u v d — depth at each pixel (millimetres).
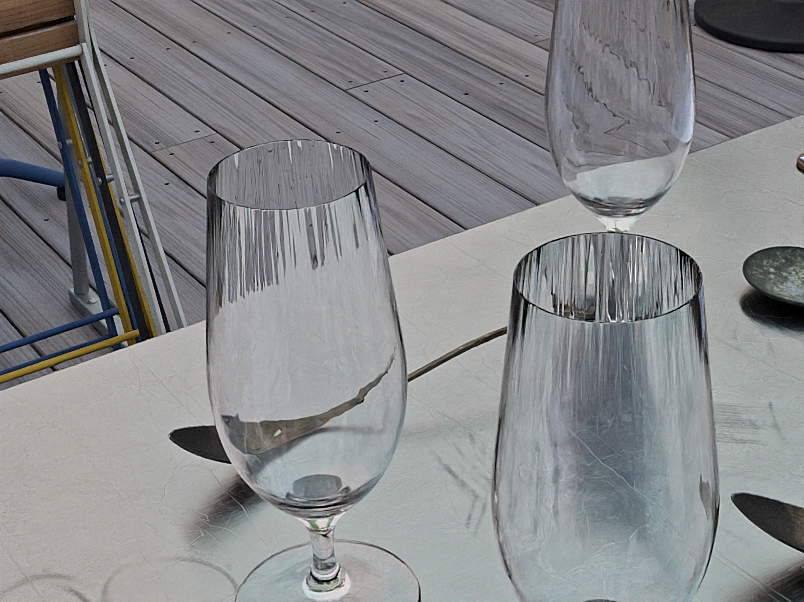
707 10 3535
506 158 3026
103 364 817
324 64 3463
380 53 3503
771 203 932
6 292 2677
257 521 701
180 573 674
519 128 3137
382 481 722
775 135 1010
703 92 3243
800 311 829
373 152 3075
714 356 797
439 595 654
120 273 2262
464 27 3611
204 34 3650
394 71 3411
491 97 3272
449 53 3484
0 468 744
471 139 3105
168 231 2837
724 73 3320
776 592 646
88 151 2360
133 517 708
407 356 810
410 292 864
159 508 713
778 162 977
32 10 2024
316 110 3257
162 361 817
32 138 3226
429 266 888
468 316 840
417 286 869
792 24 3422
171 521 704
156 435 761
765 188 949
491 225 925
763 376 779
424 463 732
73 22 2063
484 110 3218
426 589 658
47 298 2654
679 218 922
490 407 768
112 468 740
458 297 857
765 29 3419
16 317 2606
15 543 696
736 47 3436
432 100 3273
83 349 2180
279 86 3372
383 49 3522
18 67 2007
